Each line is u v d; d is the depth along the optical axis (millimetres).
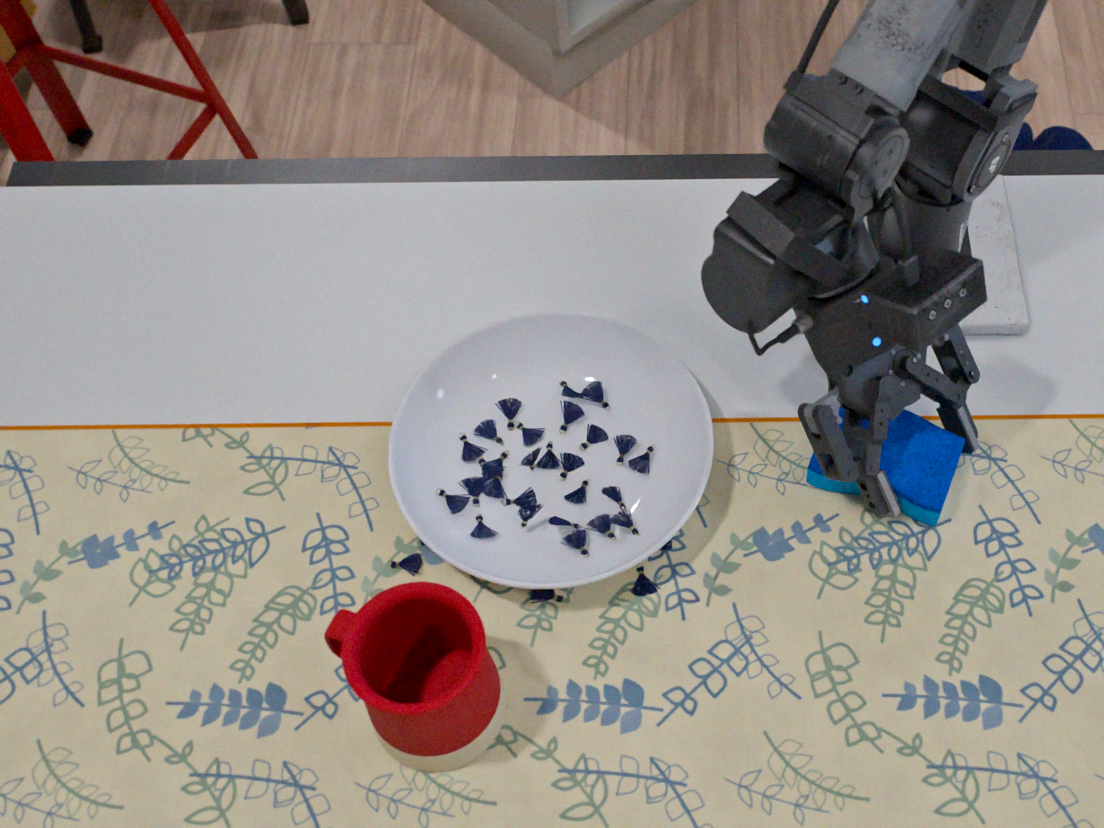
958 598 937
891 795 866
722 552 956
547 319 1009
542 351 1018
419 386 978
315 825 858
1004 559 952
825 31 2297
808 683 906
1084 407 1018
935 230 1015
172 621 932
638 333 998
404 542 962
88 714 897
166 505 979
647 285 1081
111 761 881
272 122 2195
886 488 937
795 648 919
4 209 1126
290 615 933
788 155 829
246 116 2203
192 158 2156
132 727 892
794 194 863
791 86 821
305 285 1083
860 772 874
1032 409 1018
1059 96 2215
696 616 931
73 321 1066
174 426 1014
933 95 937
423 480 962
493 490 969
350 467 994
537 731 889
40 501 981
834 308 883
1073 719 891
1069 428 1008
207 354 1048
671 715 895
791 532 964
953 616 930
